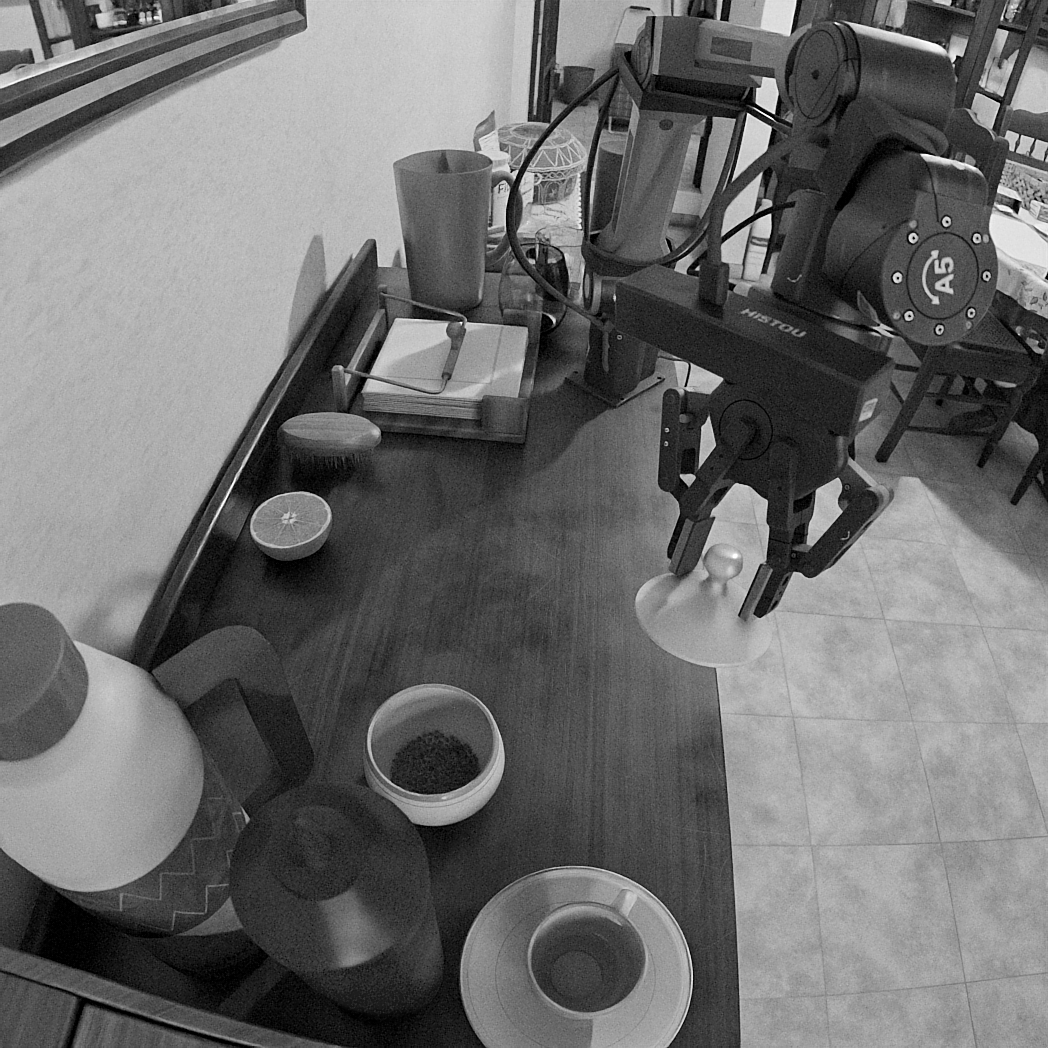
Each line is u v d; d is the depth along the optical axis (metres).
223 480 0.611
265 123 0.613
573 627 0.586
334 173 0.848
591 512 0.680
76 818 0.225
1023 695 1.576
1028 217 2.020
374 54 0.908
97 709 0.236
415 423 0.740
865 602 1.767
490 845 0.457
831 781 1.416
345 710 0.520
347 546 0.633
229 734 0.498
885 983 1.115
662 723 0.528
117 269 0.429
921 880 1.257
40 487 0.382
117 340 0.446
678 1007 0.371
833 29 0.244
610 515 0.679
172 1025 0.254
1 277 0.315
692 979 0.383
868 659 1.641
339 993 0.284
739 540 1.895
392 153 1.118
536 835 0.463
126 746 0.242
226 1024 0.265
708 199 3.189
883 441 2.151
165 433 0.536
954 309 0.251
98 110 0.328
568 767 0.500
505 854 0.453
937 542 1.942
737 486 2.048
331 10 0.705
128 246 0.436
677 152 0.583
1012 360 1.877
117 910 0.267
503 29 2.387
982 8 2.091
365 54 0.868
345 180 0.898
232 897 0.251
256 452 0.652
